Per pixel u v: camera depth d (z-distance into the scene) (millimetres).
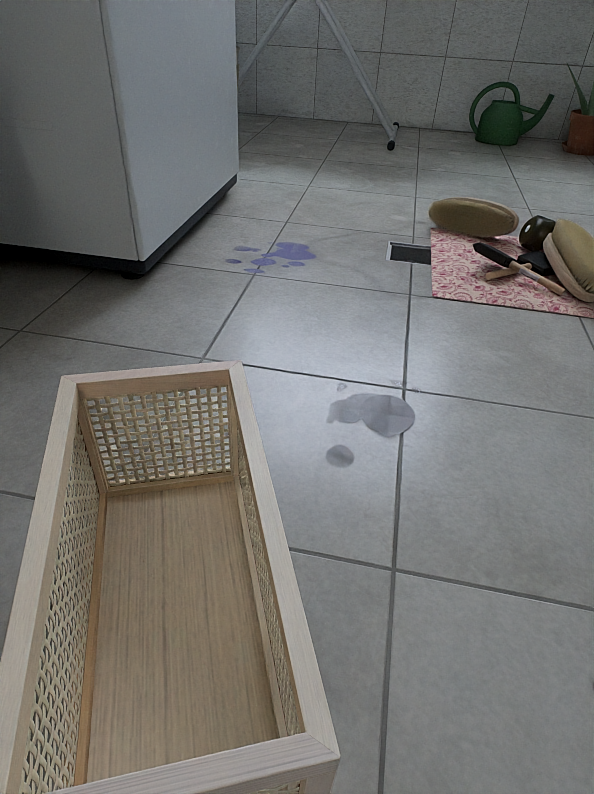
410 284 1000
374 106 1866
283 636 292
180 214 1035
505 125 1917
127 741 375
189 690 404
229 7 1118
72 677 371
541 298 958
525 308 938
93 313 866
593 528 555
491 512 567
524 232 1115
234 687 407
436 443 650
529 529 551
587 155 1891
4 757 236
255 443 404
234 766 237
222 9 1082
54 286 935
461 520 556
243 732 383
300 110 2205
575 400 731
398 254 1178
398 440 651
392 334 852
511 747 390
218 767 236
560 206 1414
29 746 278
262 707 397
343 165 1653
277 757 240
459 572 506
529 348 835
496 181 1580
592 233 1260
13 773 237
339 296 949
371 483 593
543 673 434
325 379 747
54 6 700
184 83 958
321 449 633
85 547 454
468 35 1938
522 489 595
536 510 571
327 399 710
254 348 803
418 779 372
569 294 969
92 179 838
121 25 728
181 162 1000
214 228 1186
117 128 783
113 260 927
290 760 240
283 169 1590
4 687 259
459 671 432
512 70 1976
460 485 596
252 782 235
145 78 816
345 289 973
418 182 1539
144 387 473
